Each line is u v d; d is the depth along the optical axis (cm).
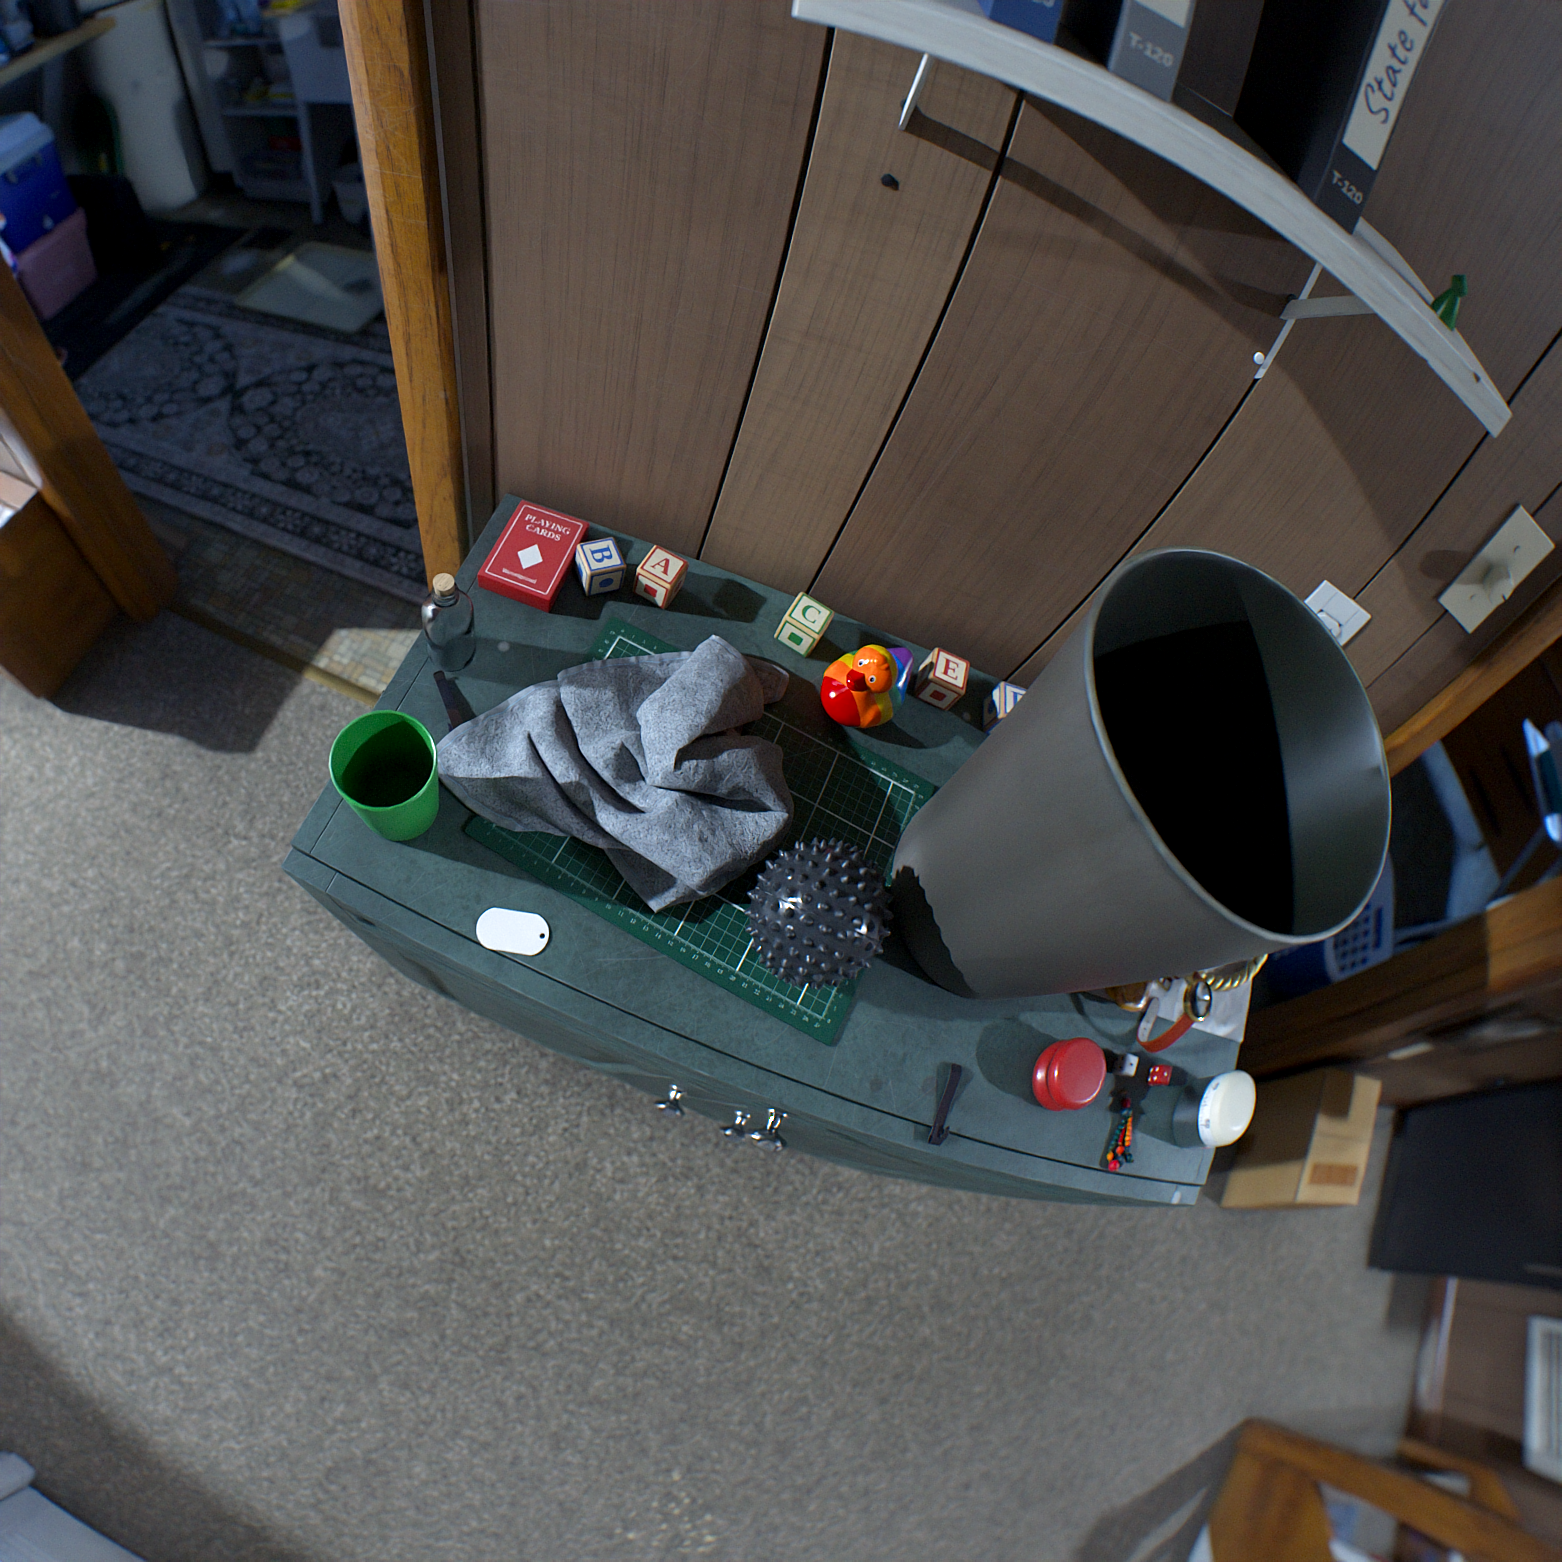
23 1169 106.0
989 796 32.4
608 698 56.3
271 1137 110.1
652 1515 62.8
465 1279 94.8
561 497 67.6
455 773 55.2
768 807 47.7
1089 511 39.4
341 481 189.3
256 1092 114.5
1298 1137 54.1
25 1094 114.2
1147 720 35.6
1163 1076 33.3
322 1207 103.0
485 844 52.3
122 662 165.5
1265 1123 67.1
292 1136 110.1
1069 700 25.0
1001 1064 38.8
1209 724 31.6
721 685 52.1
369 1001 122.5
